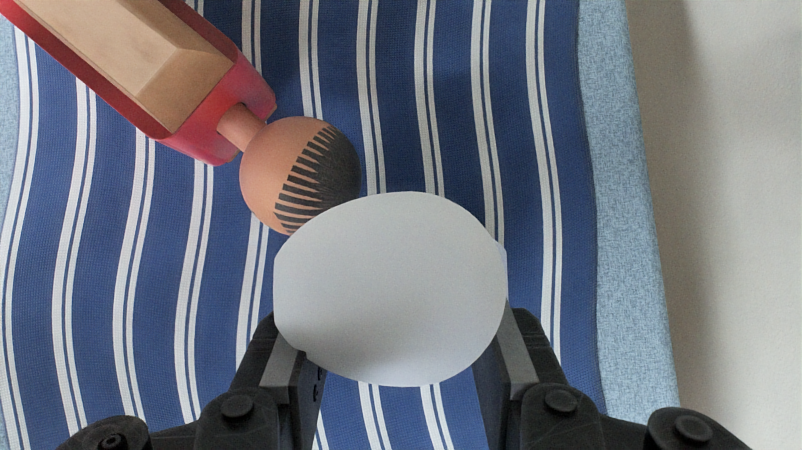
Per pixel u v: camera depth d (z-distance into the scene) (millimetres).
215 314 255
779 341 272
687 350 366
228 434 77
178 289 256
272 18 268
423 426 250
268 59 266
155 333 255
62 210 260
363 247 95
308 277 95
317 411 111
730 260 307
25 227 259
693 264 347
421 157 260
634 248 256
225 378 253
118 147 263
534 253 256
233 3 268
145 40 172
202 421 80
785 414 273
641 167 261
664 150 371
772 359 278
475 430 249
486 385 106
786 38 247
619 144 261
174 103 181
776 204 264
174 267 257
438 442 249
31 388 253
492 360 99
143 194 261
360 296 94
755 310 288
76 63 191
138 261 258
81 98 265
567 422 79
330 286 95
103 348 254
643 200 259
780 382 274
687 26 328
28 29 192
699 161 329
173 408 252
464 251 95
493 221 258
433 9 267
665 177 373
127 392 252
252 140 201
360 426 250
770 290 275
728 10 287
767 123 265
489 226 257
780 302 268
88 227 259
